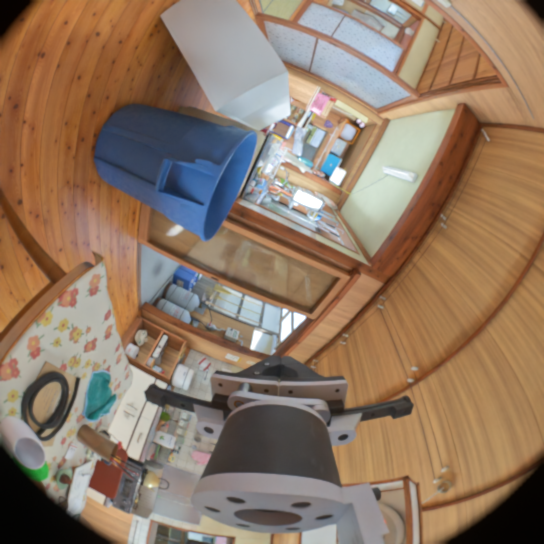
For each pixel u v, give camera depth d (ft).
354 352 5.263
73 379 0.663
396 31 8.275
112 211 3.379
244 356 7.600
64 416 0.413
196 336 7.230
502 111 1.770
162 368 6.238
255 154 4.468
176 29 1.557
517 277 1.637
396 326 4.272
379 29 9.206
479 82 1.775
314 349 7.056
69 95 1.062
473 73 2.744
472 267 2.780
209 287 12.129
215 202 4.083
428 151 4.388
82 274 0.808
